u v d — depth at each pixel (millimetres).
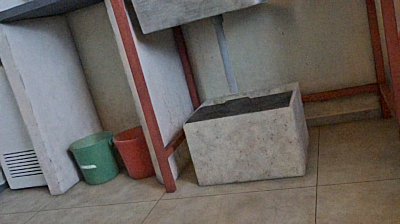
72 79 2048
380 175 1271
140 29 1584
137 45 1538
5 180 2162
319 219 1124
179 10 1374
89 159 1827
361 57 1711
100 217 1510
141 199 1572
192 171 1715
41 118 1798
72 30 2101
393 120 1681
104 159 1850
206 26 1876
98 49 2089
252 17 1799
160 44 1740
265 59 1839
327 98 1774
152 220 1378
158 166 1644
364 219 1070
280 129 1375
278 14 1761
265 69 1853
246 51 1855
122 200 1611
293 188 1337
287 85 1655
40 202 1832
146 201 1541
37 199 1880
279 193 1329
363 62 1715
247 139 1424
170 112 1724
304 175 1407
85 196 1758
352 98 1774
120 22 1404
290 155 1393
